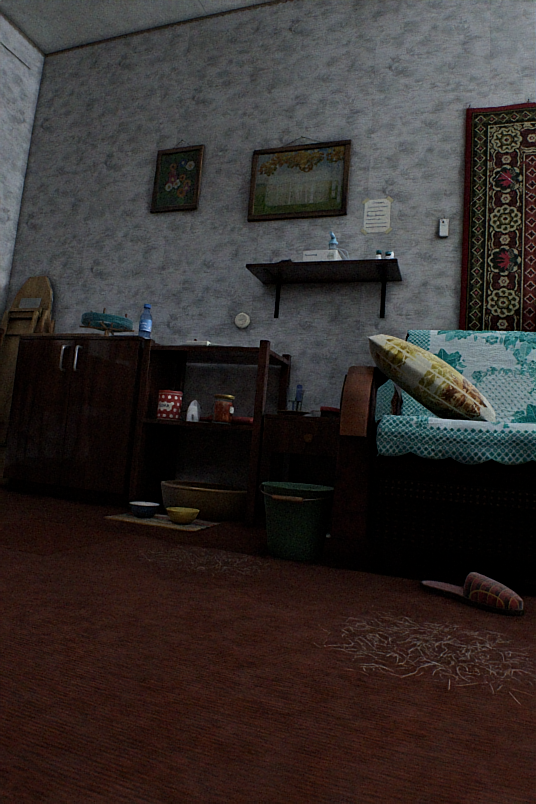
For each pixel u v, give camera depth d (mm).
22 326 2926
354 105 2489
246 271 2584
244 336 2550
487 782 501
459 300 2233
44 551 1328
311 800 460
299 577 1299
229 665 744
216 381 2574
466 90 2315
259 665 753
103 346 2372
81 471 2340
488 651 873
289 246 2522
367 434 1417
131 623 878
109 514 2069
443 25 2383
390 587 1267
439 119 2343
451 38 2363
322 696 670
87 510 2119
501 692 713
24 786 441
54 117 3136
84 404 2373
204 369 2602
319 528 1540
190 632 861
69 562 1244
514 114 2222
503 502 1240
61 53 3184
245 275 2583
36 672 662
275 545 1548
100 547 1440
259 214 2575
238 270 2599
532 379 1853
